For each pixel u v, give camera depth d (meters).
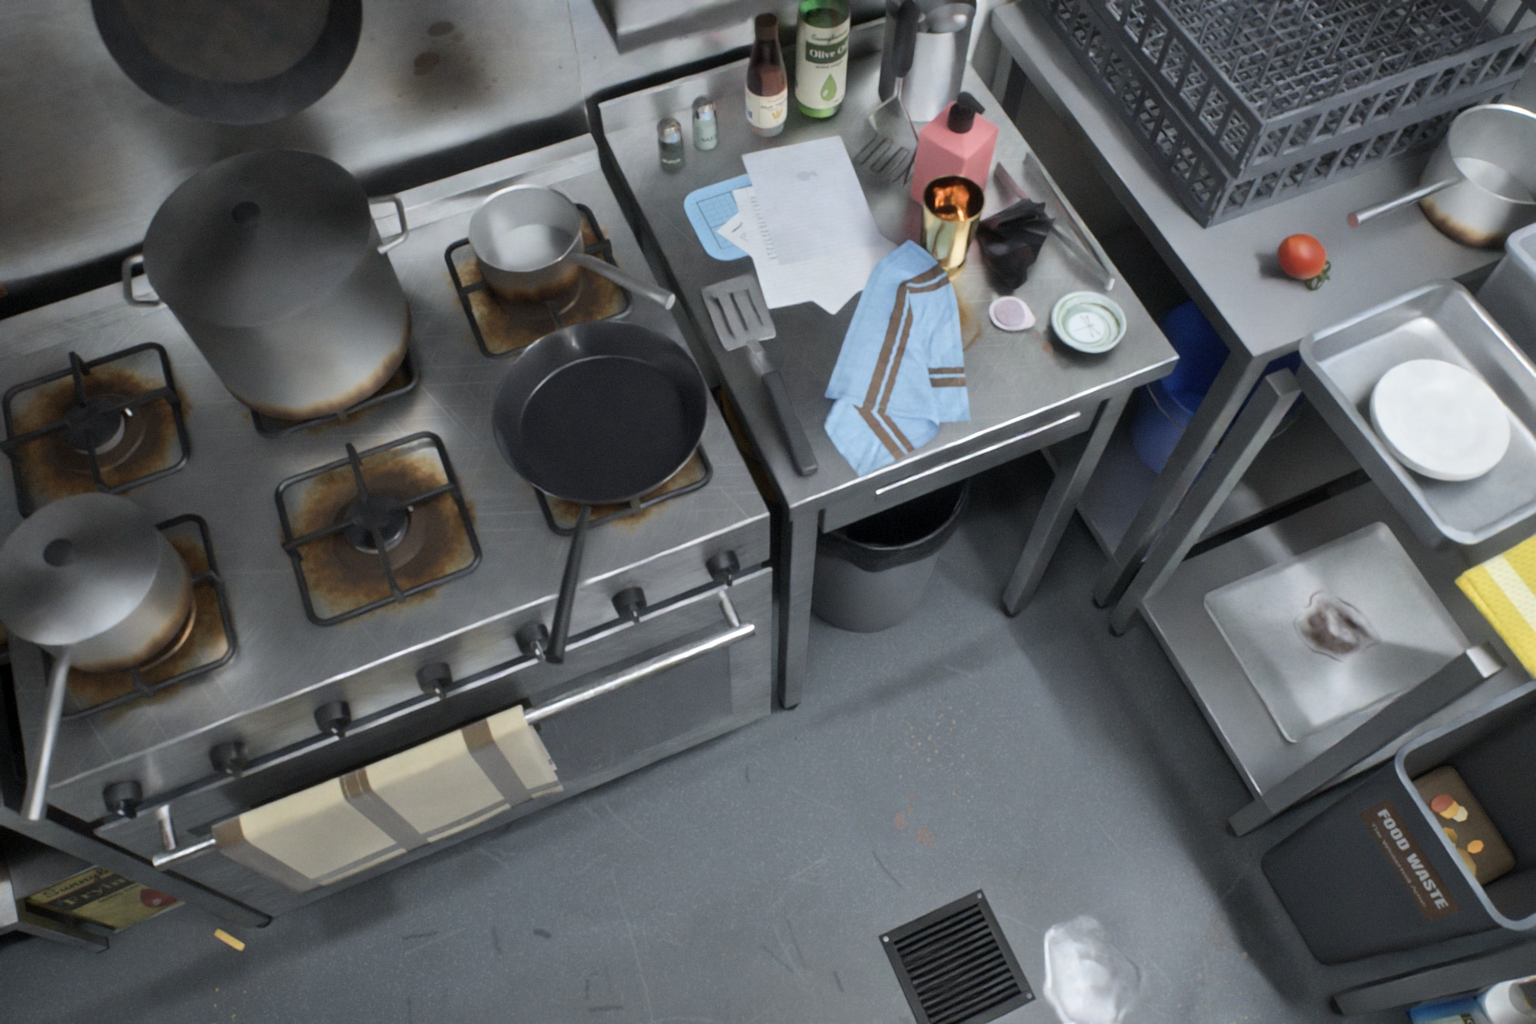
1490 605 1.392
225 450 1.526
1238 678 2.096
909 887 2.126
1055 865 2.143
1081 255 1.618
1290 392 1.580
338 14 1.388
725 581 1.527
